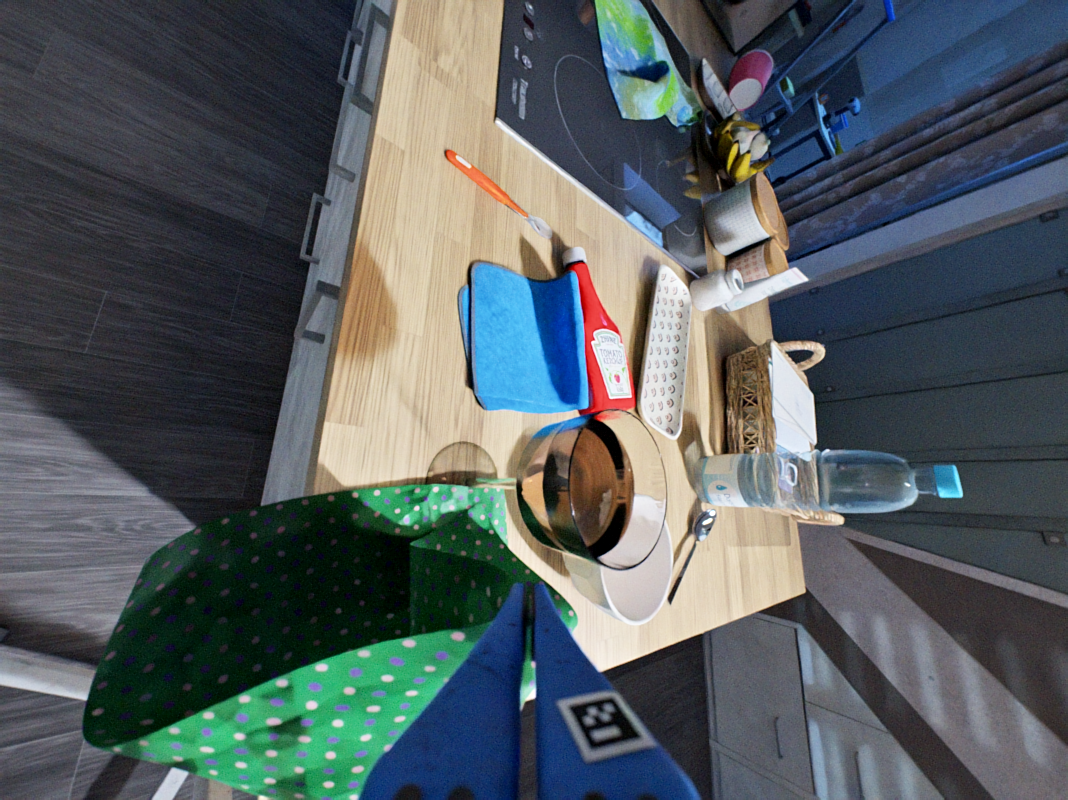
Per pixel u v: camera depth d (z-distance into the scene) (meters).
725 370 0.738
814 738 1.692
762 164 0.914
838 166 1.973
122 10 0.945
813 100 2.990
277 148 1.124
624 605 0.371
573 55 0.561
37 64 0.835
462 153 0.396
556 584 0.382
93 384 0.810
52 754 0.702
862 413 1.778
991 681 1.351
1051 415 1.361
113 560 0.788
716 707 2.021
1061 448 1.324
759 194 0.709
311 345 0.620
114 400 0.826
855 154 1.907
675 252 0.673
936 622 1.496
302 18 1.238
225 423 0.942
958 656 1.418
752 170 0.910
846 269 1.903
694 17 0.979
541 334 0.414
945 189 1.737
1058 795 1.211
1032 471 1.372
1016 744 1.288
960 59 3.341
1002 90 1.577
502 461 0.365
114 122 0.901
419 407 0.319
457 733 0.067
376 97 0.373
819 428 1.899
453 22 0.419
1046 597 1.294
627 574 0.407
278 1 1.197
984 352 1.514
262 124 1.108
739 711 1.935
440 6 0.410
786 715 1.784
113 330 0.843
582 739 0.066
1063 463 1.324
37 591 0.721
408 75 0.368
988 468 1.453
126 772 0.754
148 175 0.925
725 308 0.745
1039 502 1.348
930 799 1.409
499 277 0.390
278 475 0.659
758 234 0.749
